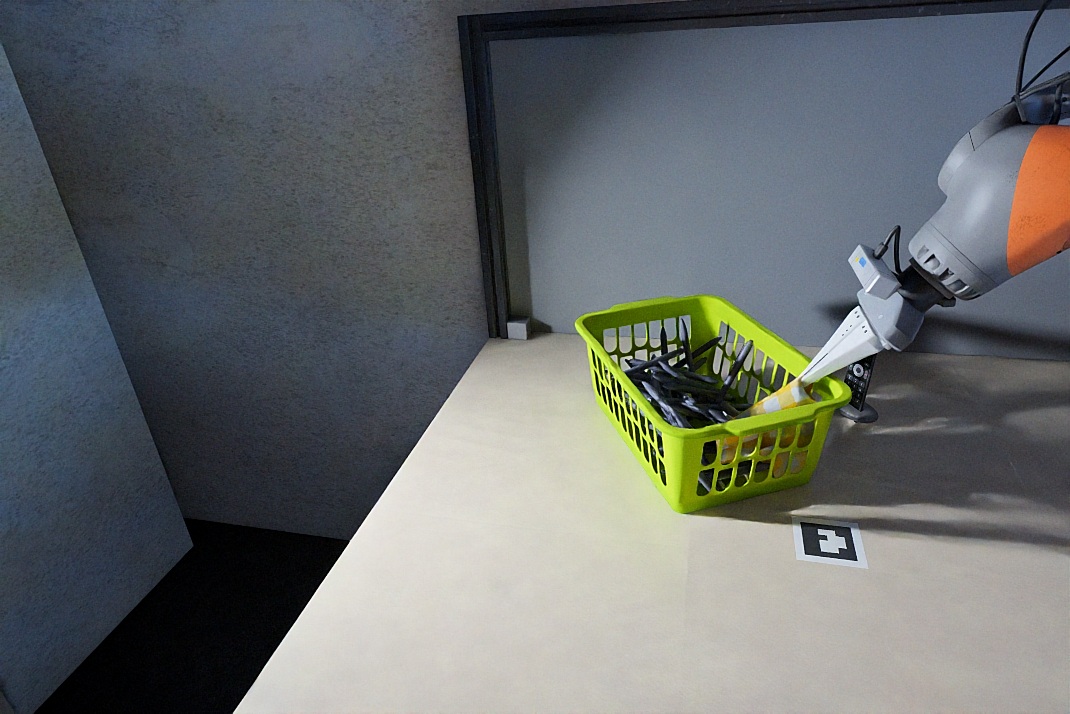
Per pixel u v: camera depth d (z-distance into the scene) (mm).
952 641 686
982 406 1056
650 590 768
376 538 872
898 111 1054
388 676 689
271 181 1432
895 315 773
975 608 720
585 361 1267
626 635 716
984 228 706
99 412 1587
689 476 839
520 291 1358
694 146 1151
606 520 876
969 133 731
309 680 691
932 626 703
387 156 1343
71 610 1546
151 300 1665
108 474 1622
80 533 1557
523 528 872
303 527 1918
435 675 687
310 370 1645
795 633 705
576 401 1142
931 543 806
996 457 942
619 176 1205
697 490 914
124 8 1333
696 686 658
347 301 1526
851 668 665
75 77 1430
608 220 1247
